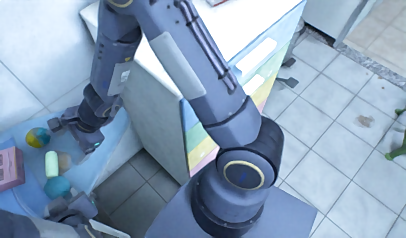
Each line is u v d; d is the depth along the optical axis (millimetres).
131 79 862
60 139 836
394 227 1494
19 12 685
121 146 1515
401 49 2135
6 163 752
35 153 813
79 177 777
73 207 535
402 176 1634
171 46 352
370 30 2240
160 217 586
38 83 857
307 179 1627
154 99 819
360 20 2110
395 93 1931
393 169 1656
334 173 1645
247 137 416
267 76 1100
